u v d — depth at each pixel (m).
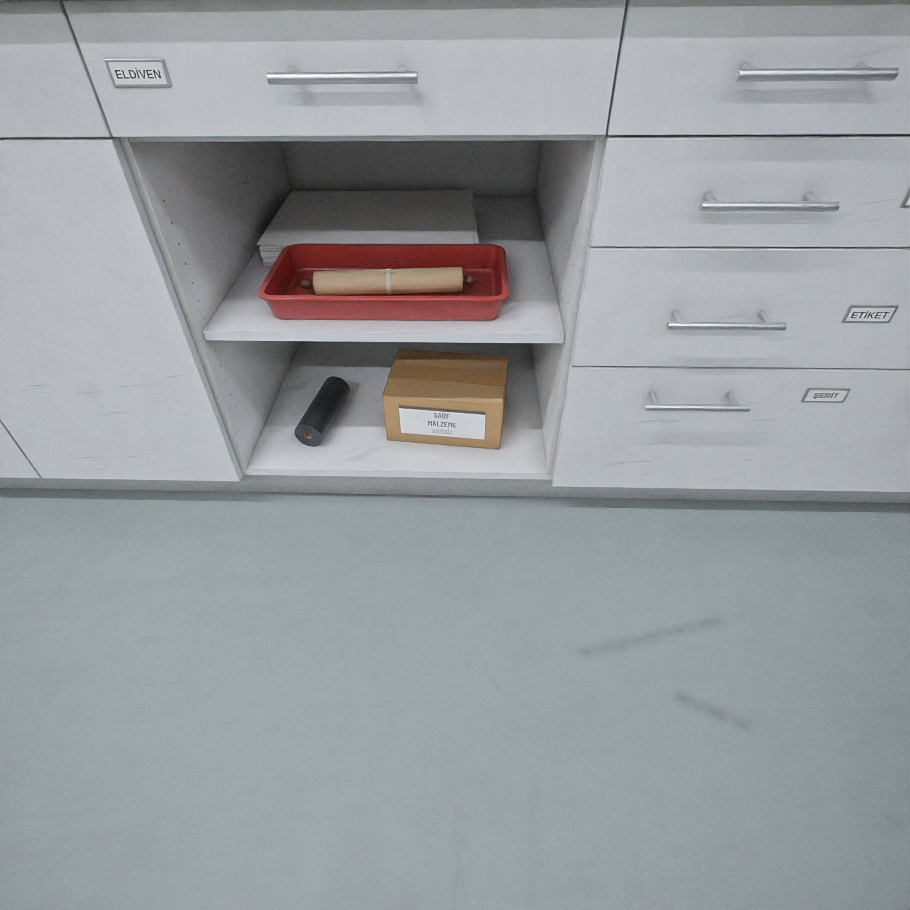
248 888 0.742
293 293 1.036
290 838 0.782
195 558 1.130
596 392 0.965
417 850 0.770
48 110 0.702
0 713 0.911
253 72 0.668
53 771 0.848
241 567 1.113
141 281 0.854
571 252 0.885
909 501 1.211
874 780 0.826
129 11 0.632
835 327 0.867
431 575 1.095
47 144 0.728
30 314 0.899
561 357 0.968
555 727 0.886
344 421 1.252
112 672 0.959
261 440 1.209
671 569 1.098
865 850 0.764
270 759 0.856
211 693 0.931
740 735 0.874
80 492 1.266
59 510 1.228
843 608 1.032
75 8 0.632
